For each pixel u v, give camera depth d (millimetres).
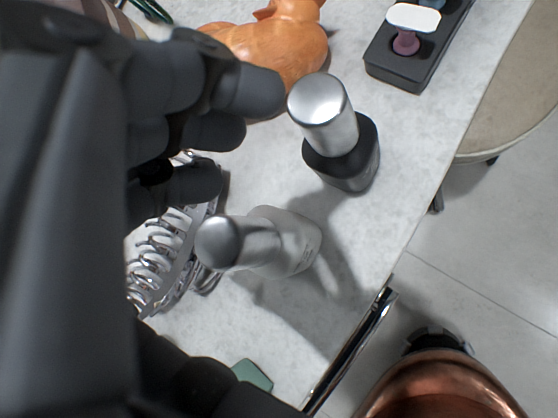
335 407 838
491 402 485
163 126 53
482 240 736
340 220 149
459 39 132
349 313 142
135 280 162
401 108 142
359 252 143
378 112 146
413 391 541
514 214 708
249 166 172
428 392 530
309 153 116
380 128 145
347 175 112
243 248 84
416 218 134
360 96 150
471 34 130
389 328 809
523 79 345
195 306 177
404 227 136
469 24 131
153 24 222
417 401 514
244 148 174
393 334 802
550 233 670
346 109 79
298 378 148
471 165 765
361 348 215
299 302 152
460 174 775
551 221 671
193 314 177
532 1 122
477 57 128
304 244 119
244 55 131
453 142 131
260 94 51
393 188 140
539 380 647
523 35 347
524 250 690
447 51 134
